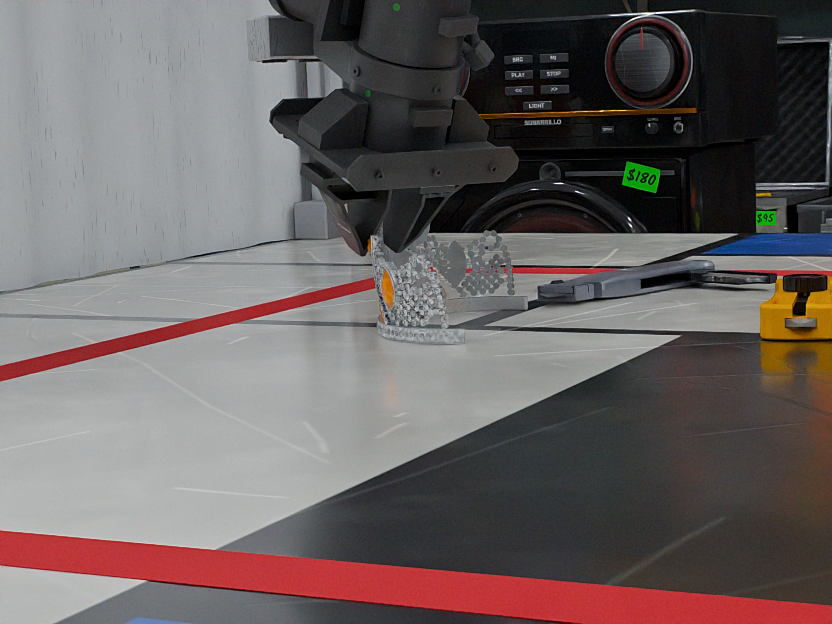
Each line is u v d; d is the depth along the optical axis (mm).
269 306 1188
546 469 652
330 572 521
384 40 961
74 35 1423
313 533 569
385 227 1045
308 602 492
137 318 1150
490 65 2288
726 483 618
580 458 669
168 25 1547
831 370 847
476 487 626
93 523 594
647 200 2237
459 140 1020
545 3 4307
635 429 721
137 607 493
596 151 2287
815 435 695
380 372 892
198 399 831
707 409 759
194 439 734
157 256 1538
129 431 757
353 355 953
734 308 1090
